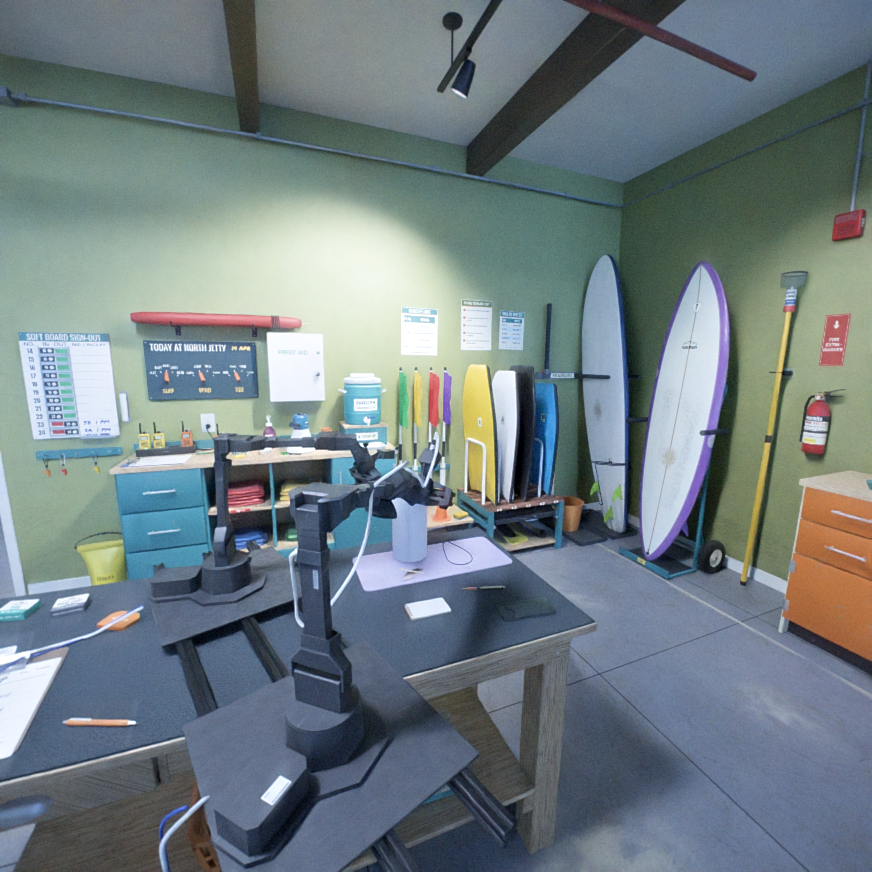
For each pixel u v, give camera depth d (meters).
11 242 2.248
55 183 2.278
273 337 2.705
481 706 1.467
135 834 1.032
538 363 3.681
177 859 0.981
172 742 0.736
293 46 2.112
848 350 2.301
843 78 2.222
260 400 2.875
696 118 2.697
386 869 0.536
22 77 2.148
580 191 3.561
